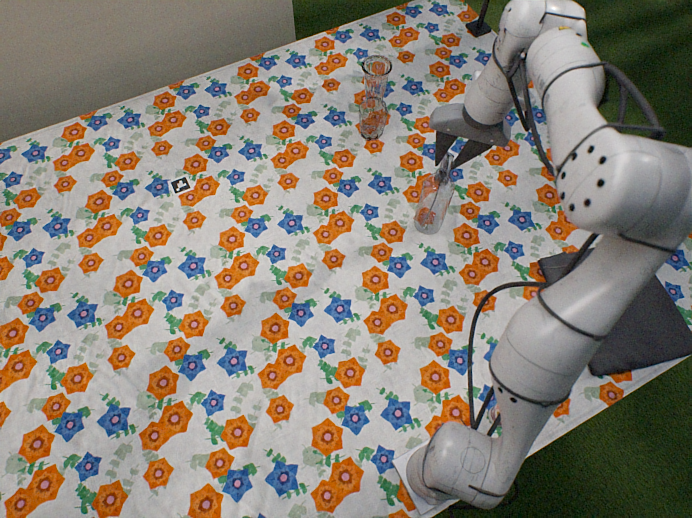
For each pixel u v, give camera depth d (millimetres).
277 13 1497
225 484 912
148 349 1032
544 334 498
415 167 1260
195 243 1151
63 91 1369
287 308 1076
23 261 1126
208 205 1201
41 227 1169
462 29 1508
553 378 507
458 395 991
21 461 929
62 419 965
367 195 1218
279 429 958
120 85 1438
